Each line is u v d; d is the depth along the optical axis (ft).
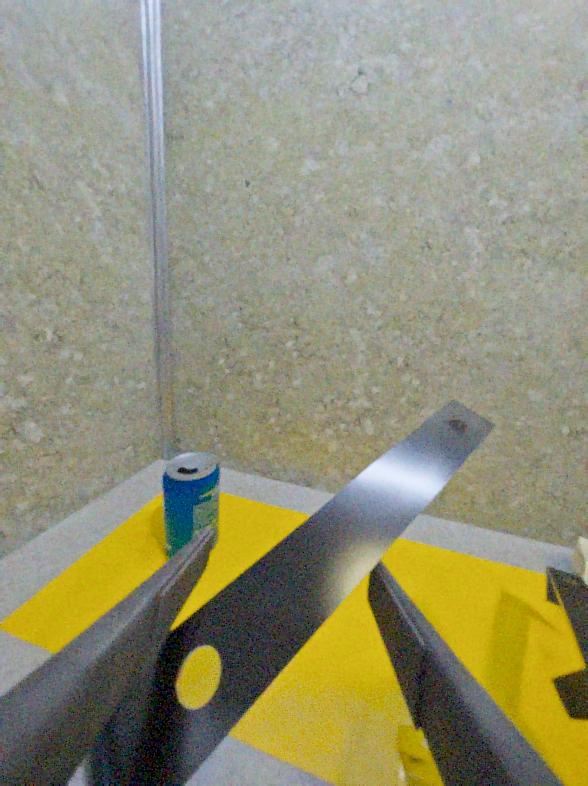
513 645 0.809
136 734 0.182
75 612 0.783
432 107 1.004
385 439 1.330
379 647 0.770
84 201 1.016
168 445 1.618
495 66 0.938
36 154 0.856
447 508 1.330
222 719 0.190
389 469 0.367
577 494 1.174
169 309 1.460
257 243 1.271
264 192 1.213
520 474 1.213
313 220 1.189
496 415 1.183
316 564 0.270
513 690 0.703
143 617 0.165
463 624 0.855
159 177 1.268
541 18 0.886
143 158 1.237
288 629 0.230
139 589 0.178
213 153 1.229
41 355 0.950
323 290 1.245
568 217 0.979
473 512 1.303
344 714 0.629
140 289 1.326
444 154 1.026
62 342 1.011
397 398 1.271
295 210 1.198
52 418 1.015
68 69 0.907
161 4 1.147
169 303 1.455
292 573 0.263
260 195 1.220
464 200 1.042
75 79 0.931
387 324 1.210
